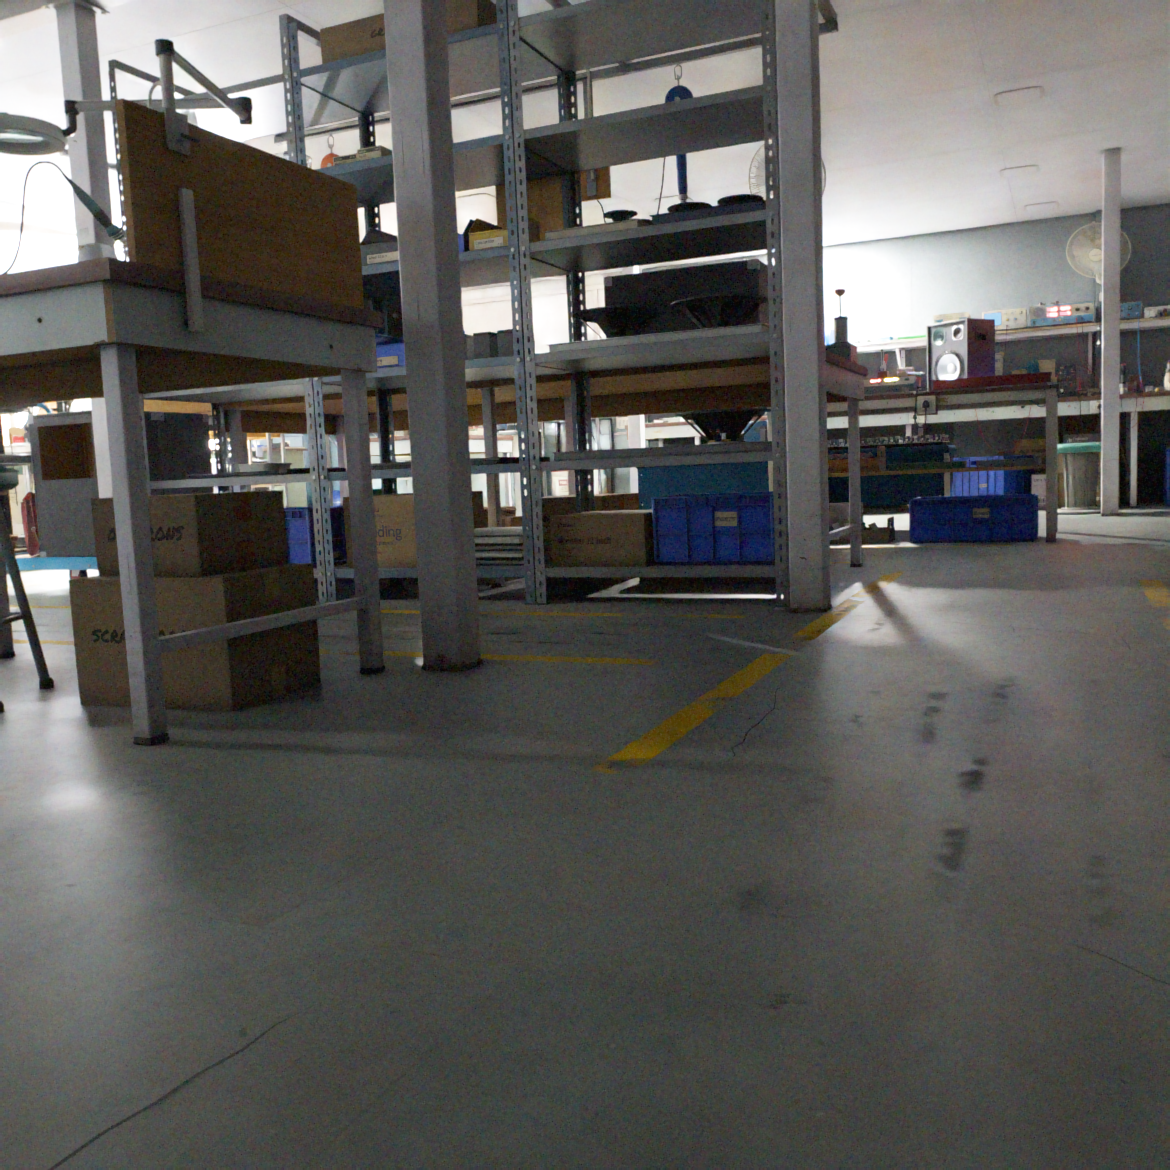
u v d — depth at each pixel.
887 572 4.132
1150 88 5.697
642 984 0.904
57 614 3.937
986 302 8.991
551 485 10.782
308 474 3.922
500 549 3.800
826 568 3.133
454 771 1.589
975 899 1.048
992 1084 0.739
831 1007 0.852
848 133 6.248
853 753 1.591
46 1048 0.842
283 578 2.237
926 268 9.150
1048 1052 0.775
